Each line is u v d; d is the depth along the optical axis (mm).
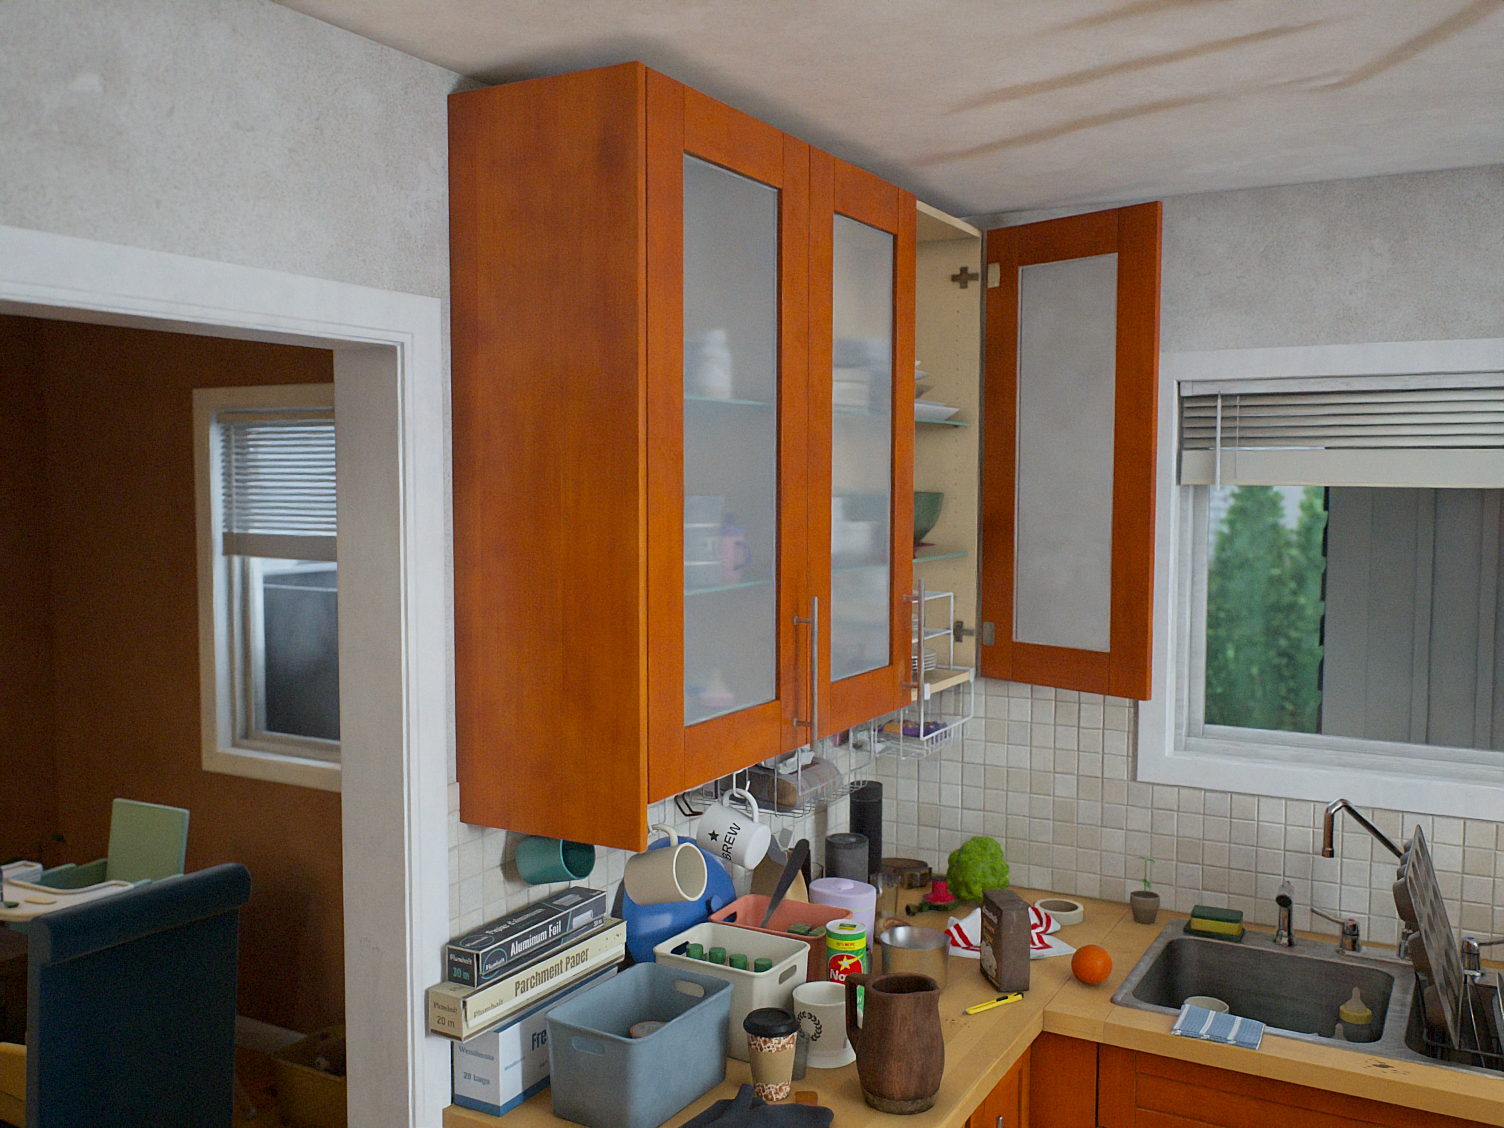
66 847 4735
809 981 2254
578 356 1821
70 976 2607
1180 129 2226
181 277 1520
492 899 2045
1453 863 2576
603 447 1810
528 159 1843
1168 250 2776
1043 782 2965
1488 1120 1991
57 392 4610
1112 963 2539
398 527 1858
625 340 1782
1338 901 2682
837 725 2347
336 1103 3663
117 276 1451
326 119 1717
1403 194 2558
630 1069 1845
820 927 2372
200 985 2852
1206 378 2740
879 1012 1935
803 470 2198
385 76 1803
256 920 4269
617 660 1819
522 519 1885
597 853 2282
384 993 1924
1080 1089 2326
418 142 1862
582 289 1812
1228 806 2775
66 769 4709
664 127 1805
